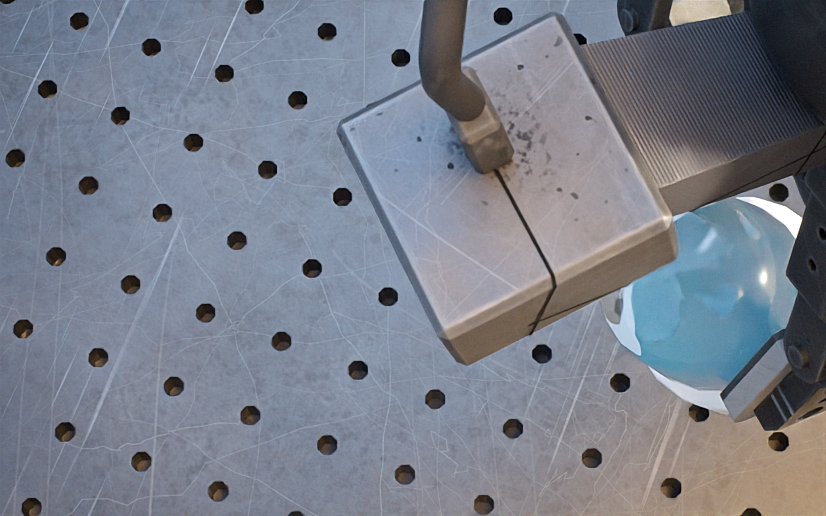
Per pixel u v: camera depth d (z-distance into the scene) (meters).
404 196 0.365
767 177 0.389
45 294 0.699
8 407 0.689
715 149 0.369
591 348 0.690
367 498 0.678
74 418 0.688
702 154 0.367
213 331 0.694
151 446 0.684
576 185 0.361
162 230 0.704
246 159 0.711
